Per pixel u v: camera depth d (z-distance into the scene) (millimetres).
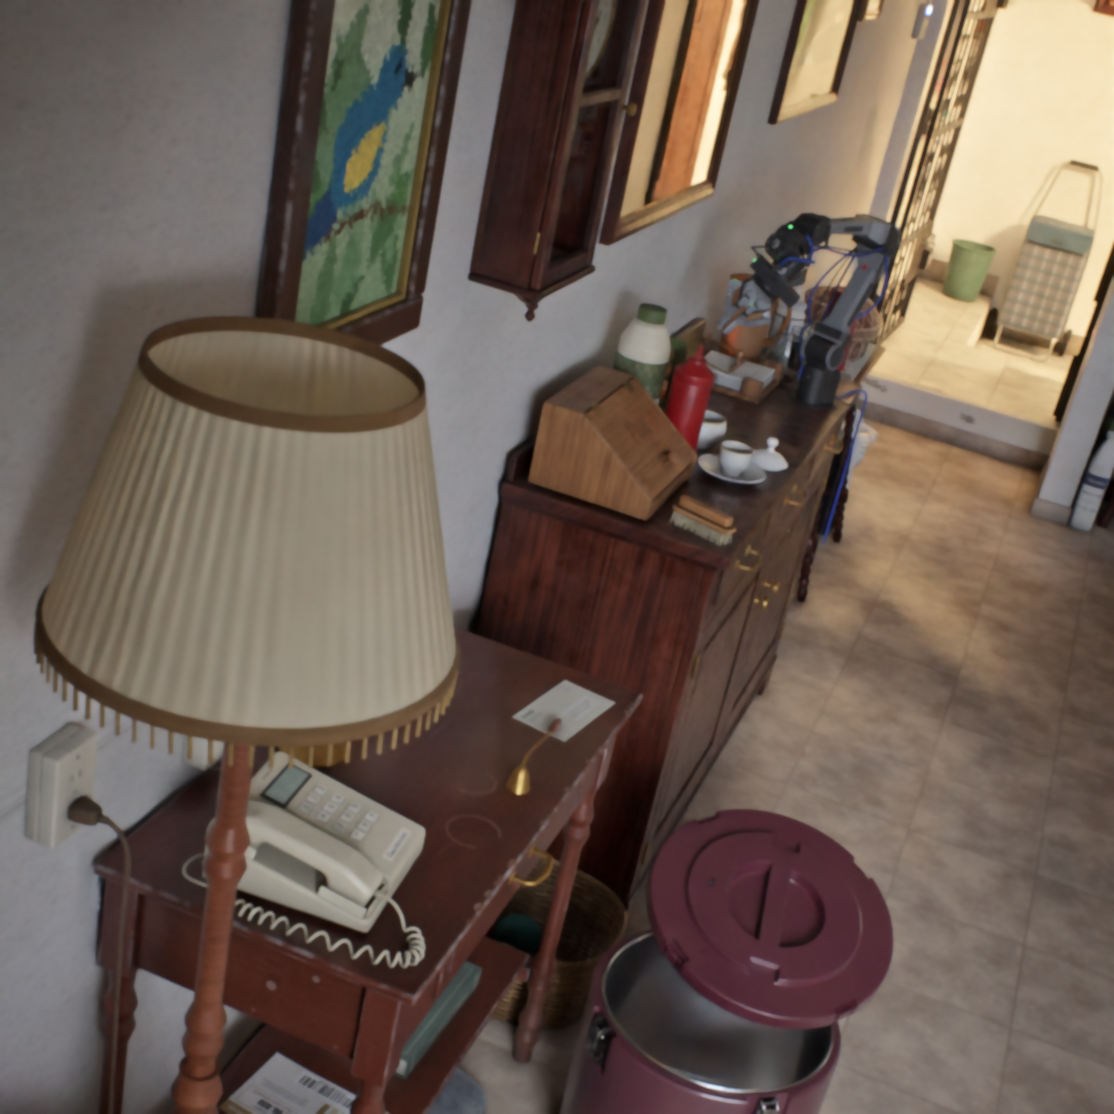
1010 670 4624
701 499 2948
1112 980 3332
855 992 2391
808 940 2456
